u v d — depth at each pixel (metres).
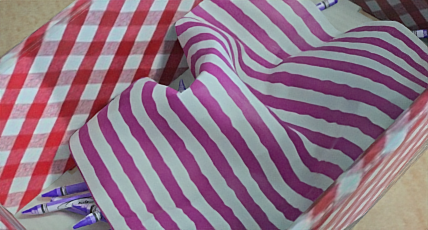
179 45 0.722
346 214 0.558
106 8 0.659
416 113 0.546
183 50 0.727
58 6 0.813
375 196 0.607
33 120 0.648
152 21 0.694
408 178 0.649
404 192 0.642
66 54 0.648
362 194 0.554
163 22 0.702
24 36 0.793
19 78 0.627
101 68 0.675
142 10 0.683
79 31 0.649
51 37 0.634
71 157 0.684
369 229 0.626
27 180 0.662
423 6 0.709
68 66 0.653
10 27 0.803
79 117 0.677
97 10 0.654
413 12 0.720
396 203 0.636
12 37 0.794
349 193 0.518
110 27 0.668
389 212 0.632
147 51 0.701
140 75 0.704
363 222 0.630
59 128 0.667
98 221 0.654
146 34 0.694
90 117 0.684
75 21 0.644
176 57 0.724
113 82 0.688
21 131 0.644
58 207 0.649
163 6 0.696
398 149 0.548
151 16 0.691
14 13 0.814
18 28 0.801
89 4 0.647
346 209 0.544
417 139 0.584
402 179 0.649
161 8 0.696
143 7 0.683
